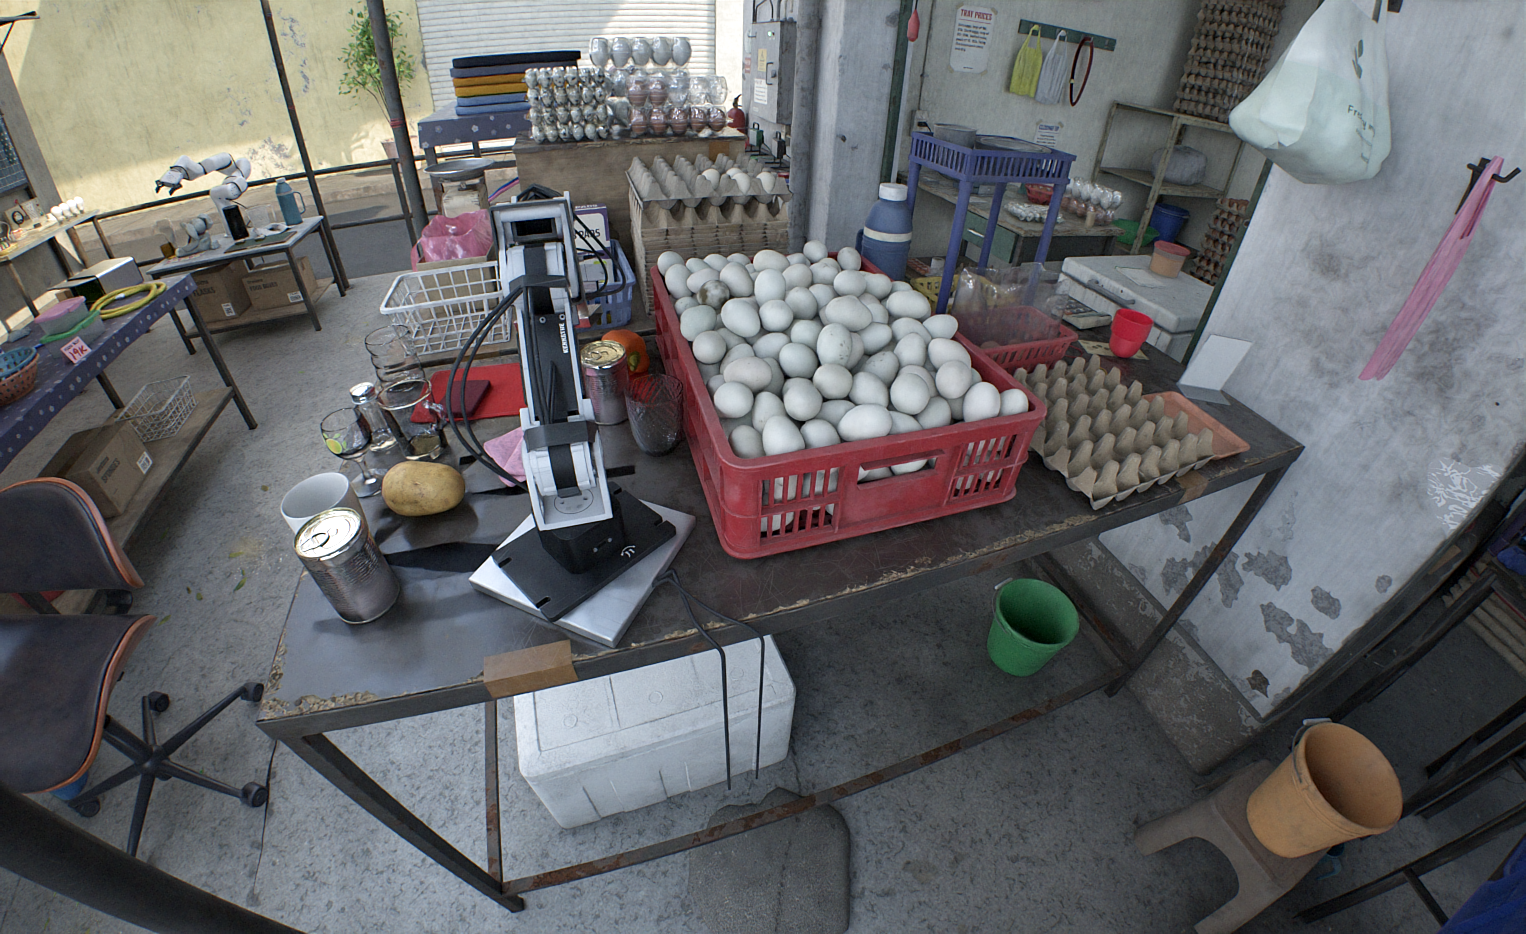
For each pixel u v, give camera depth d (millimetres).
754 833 1145
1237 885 1026
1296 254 910
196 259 2590
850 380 676
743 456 617
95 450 1430
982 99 2444
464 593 603
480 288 1181
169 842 964
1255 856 875
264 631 1467
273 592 1583
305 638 535
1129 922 995
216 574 1611
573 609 578
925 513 714
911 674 1511
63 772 680
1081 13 2312
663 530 664
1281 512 1021
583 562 598
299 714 469
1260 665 1090
